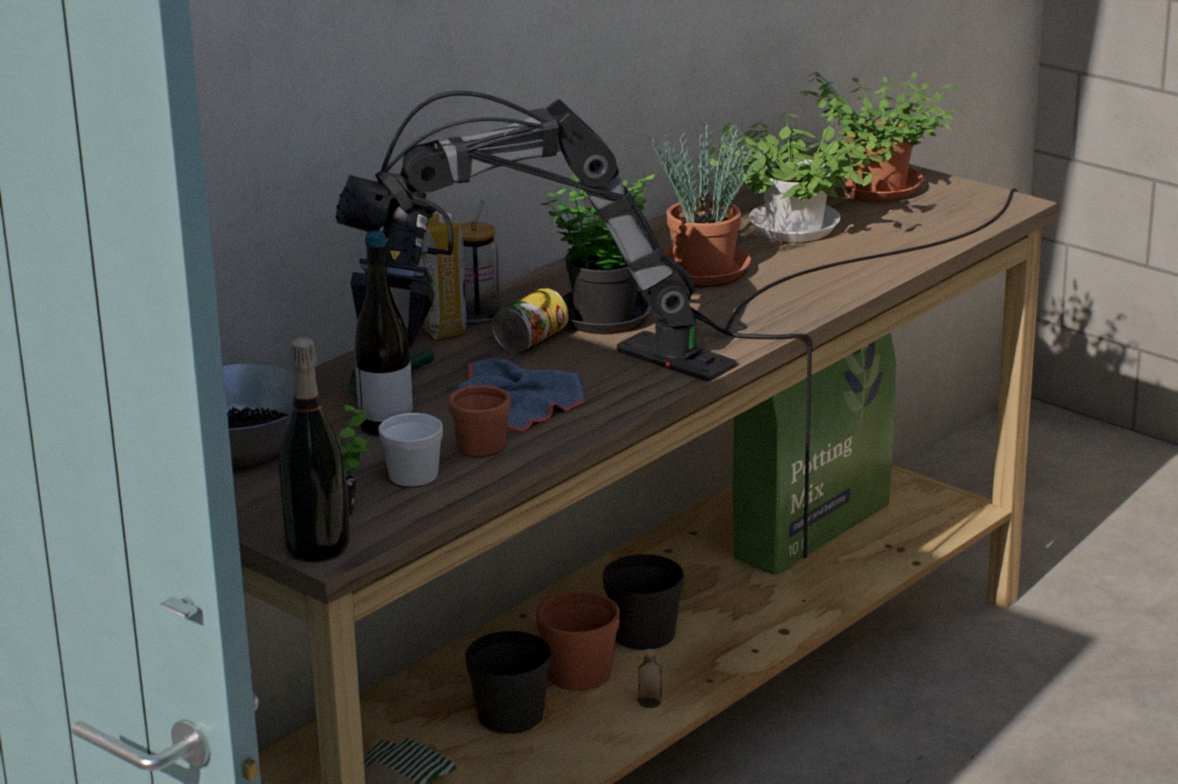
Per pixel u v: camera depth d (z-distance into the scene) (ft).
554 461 11.518
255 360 12.264
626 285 12.789
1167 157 16.814
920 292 13.694
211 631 8.183
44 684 8.965
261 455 11.421
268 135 11.910
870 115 14.158
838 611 14.146
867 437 14.860
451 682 13.533
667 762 14.042
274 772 12.770
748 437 14.295
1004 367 14.870
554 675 13.434
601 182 11.897
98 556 8.449
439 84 12.717
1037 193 17.657
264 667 12.939
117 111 7.524
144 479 8.117
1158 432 17.632
